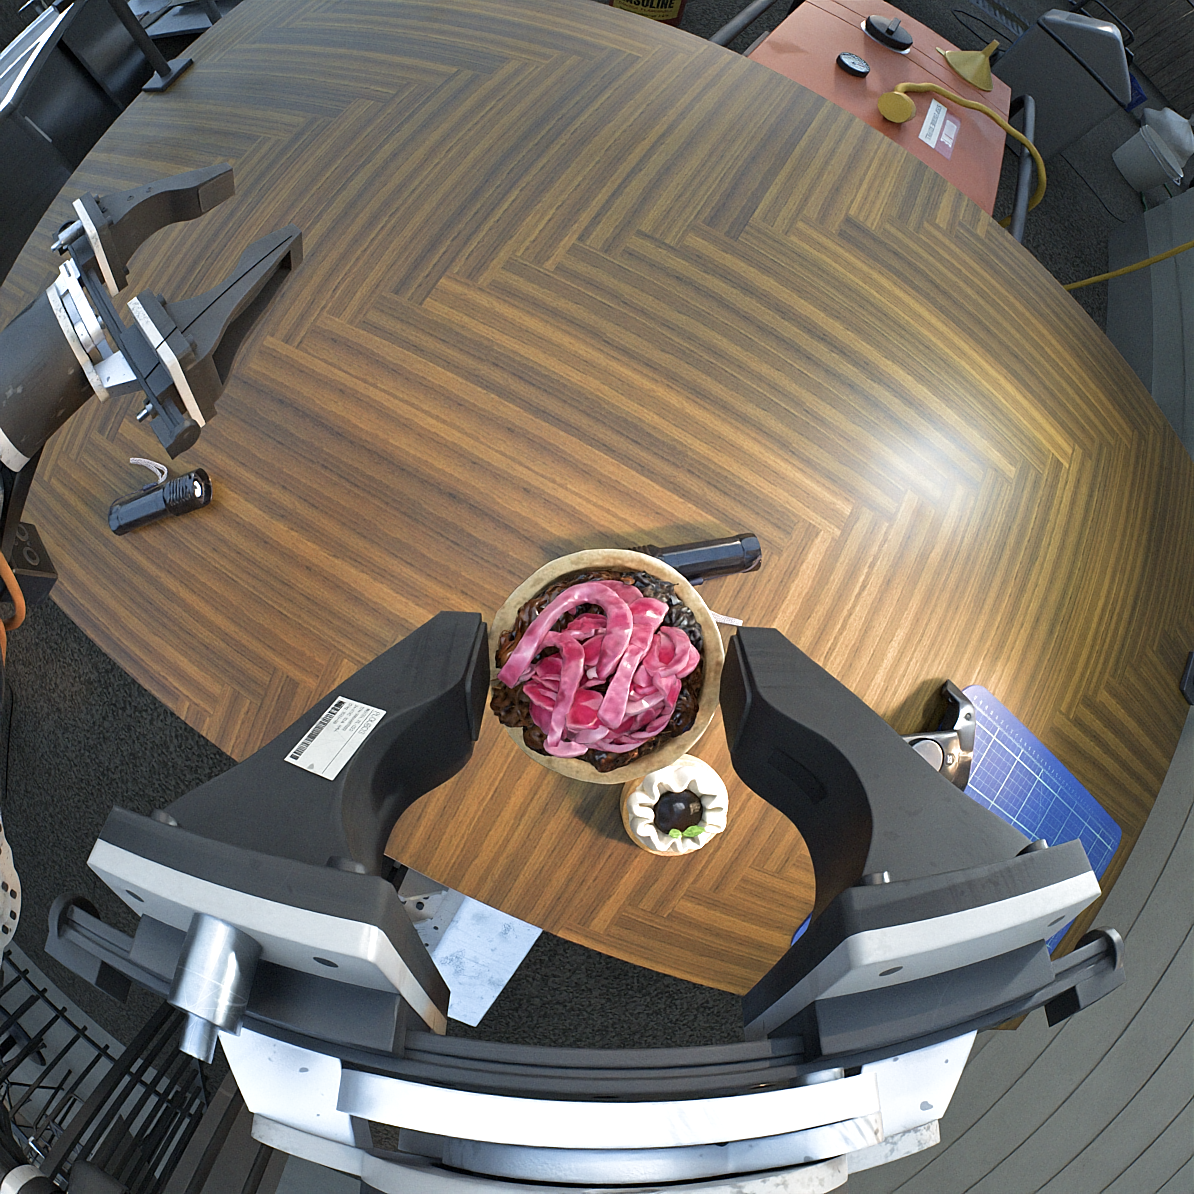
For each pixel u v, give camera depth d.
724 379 0.433
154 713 1.080
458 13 0.399
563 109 0.415
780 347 0.436
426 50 0.399
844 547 0.444
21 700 1.028
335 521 0.410
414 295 0.410
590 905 0.434
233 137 0.384
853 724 0.093
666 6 1.016
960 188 0.597
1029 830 0.471
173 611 0.399
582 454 0.425
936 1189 0.481
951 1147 0.555
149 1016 1.070
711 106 0.426
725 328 0.432
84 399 0.157
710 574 0.413
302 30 0.381
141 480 0.392
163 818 0.058
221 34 0.366
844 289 0.440
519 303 0.418
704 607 0.126
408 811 0.420
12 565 0.173
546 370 0.421
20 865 1.018
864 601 0.447
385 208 0.405
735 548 0.409
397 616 0.416
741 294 0.432
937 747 0.410
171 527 0.397
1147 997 0.431
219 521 0.401
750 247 0.432
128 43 0.575
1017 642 0.464
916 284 0.447
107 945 0.051
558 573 0.124
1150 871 0.607
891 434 0.446
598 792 0.432
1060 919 0.052
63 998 1.023
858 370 0.442
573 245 0.420
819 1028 0.052
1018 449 0.460
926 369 0.448
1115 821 0.493
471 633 0.110
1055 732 0.473
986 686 0.461
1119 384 0.477
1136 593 0.483
